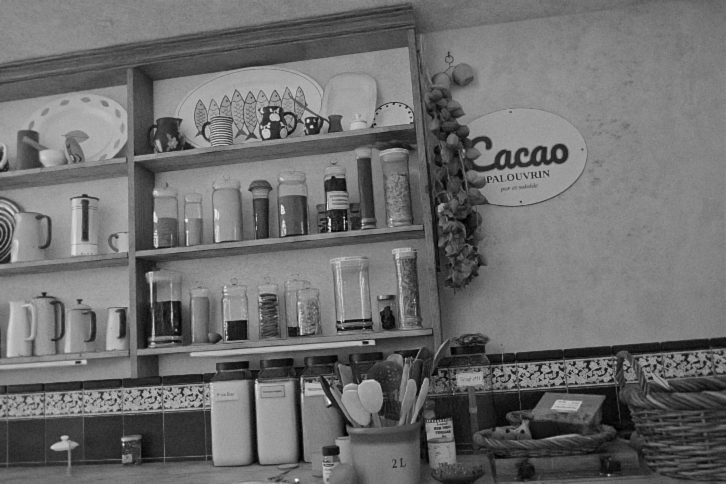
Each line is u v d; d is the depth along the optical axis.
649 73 2.171
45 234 2.411
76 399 2.288
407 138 2.188
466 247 1.929
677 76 2.155
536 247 2.141
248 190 2.230
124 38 2.188
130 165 2.229
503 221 2.170
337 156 2.288
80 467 2.202
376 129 2.114
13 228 2.419
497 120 2.218
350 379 1.744
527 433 1.591
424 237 2.187
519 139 2.198
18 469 2.234
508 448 1.575
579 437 1.544
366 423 1.581
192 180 2.355
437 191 2.078
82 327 2.189
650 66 2.173
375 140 2.185
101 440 2.252
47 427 2.289
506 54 2.253
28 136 2.331
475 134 2.222
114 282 2.342
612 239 2.109
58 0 1.924
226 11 2.065
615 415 2.020
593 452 1.605
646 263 2.082
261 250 2.218
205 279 2.293
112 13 2.022
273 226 2.285
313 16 2.138
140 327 2.165
